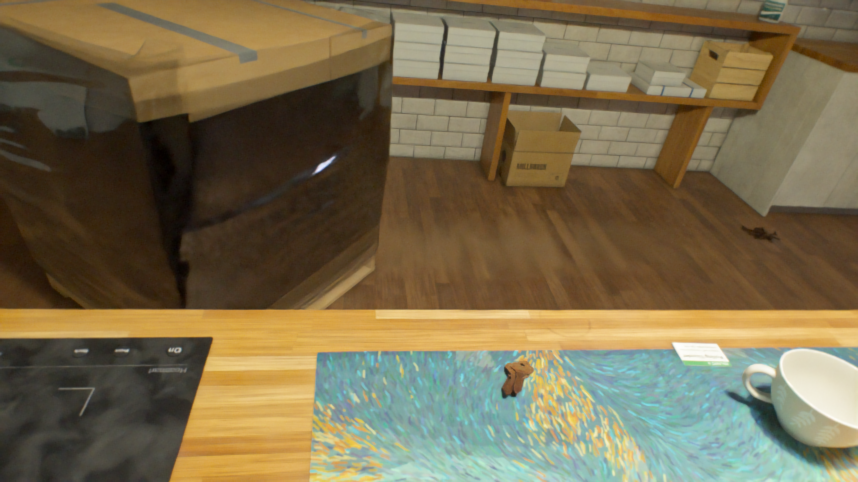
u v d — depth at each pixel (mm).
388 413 587
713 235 2863
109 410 549
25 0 1482
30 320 644
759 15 2807
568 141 2958
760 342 759
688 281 2471
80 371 585
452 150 3263
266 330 673
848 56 2745
